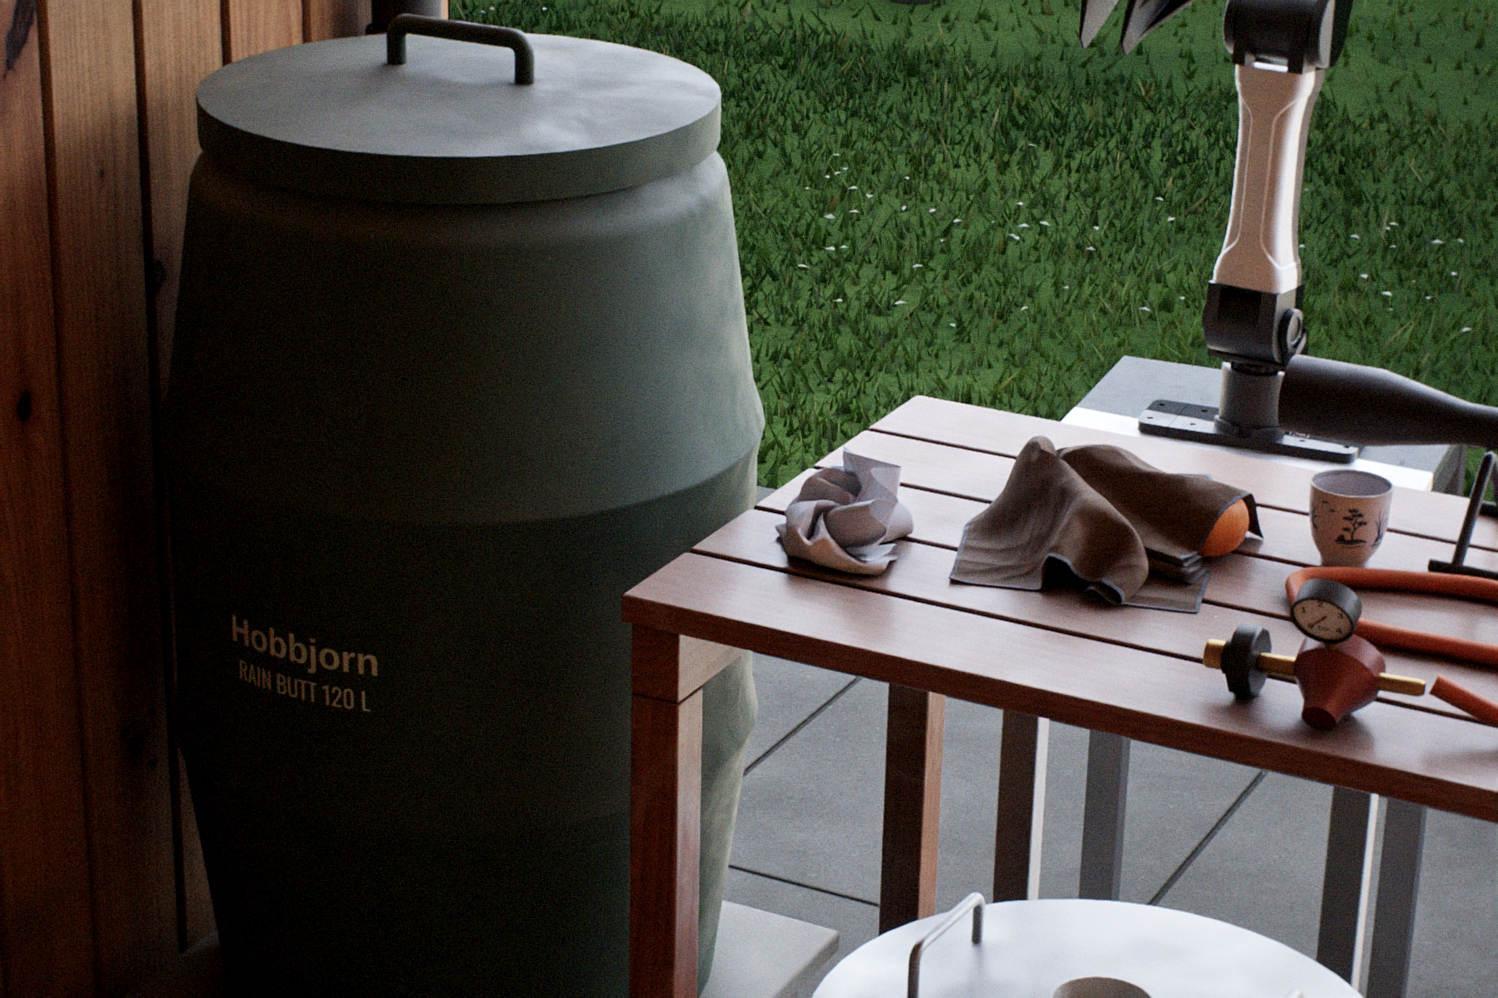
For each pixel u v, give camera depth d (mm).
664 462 2432
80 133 2511
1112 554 2296
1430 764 2039
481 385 2349
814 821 4010
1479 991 3641
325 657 2429
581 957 2554
